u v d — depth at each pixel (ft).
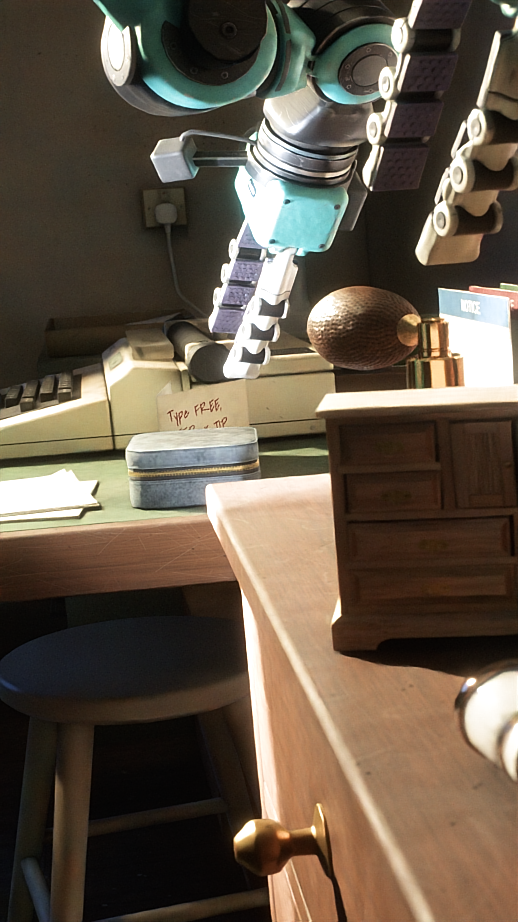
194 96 2.593
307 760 1.951
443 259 1.891
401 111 1.918
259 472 3.565
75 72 8.571
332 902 1.848
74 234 8.764
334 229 3.009
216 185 8.804
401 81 1.886
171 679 4.550
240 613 6.884
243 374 3.307
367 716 1.374
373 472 1.540
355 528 1.552
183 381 4.396
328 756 1.352
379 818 1.143
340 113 2.829
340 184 2.973
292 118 2.852
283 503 2.443
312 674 1.512
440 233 1.841
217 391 4.091
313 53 2.708
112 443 4.413
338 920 1.807
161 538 3.360
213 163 2.998
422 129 1.958
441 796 1.174
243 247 3.298
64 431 4.384
